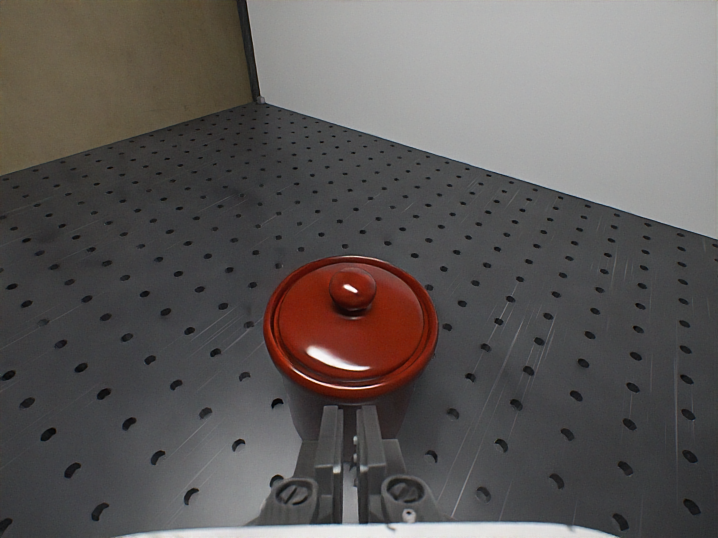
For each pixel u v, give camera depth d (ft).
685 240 1.901
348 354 0.688
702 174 1.807
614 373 1.248
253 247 1.722
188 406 1.102
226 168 2.361
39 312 1.366
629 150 1.934
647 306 1.509
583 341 1.352
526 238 1.863
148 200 2.018
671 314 1.478
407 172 2.451
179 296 1.457
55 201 1.975
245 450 1.009
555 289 1.570
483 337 1.350
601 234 1.917
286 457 0.998
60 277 1.517
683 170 1.843
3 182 2.115
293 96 3.209
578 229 1.967
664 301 1.536
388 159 2.563
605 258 1.755
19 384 1.137
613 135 1.941
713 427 1.110
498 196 2.200
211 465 0.976
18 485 0.923
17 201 1.962
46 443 1.004
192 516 0.885
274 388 1.158
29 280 1.497
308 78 2.993
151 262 1.612
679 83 1.676
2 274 1.518
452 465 0.998
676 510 0.933
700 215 1.904
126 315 1.370
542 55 1.935
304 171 2.368
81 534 0.850
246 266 1.614
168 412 1.085
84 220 1.845
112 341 1.276
